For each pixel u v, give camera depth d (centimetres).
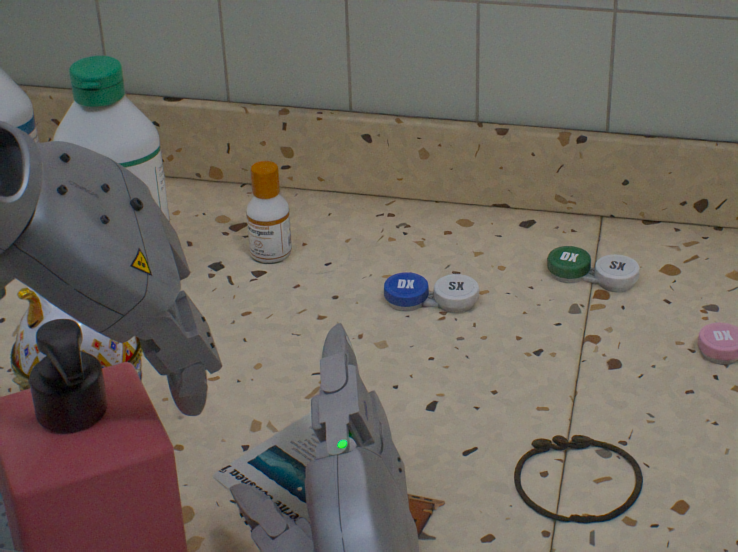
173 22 106.1
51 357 63.3
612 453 83.6
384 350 92.6
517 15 100.4
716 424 85.9
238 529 78.4
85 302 57.1
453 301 95.4
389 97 105.9
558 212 107.6
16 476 63.9
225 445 84.6
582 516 78.6
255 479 81.8
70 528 65.2
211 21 105.4
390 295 95.9
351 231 105.5
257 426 86.1
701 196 104.3
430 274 100.4
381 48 103.9
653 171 103.9
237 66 107.1
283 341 93.6
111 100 91.2
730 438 84.7
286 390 89.1
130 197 60.9
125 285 57.2
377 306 97.0
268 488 81.2
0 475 67.8
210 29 105.8
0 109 96.1
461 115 105.6
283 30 104.7
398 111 106.4
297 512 79.4
